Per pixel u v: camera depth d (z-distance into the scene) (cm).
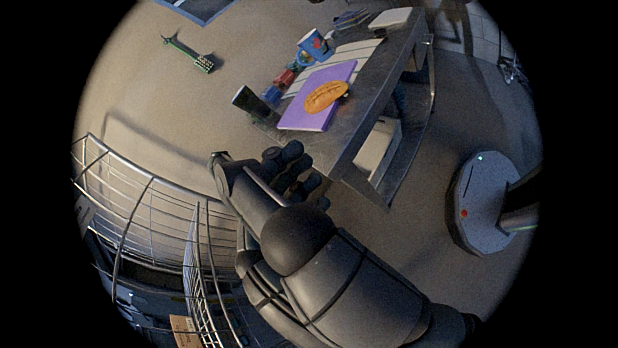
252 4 29.0
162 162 39.5
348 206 101.2
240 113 55.5
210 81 40.8
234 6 25.6
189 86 36.0
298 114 30.4
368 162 79.2
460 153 55.2
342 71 26.9
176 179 46.8
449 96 67.1
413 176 76.9
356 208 96.4
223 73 42.4
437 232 52.1
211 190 61.1
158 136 34.7
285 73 46.9
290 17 42.0
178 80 31.5
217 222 69.8
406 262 57.0
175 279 152.5
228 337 67.4
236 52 40.6
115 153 13.8
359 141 21.1
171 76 28.4
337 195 111.4
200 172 54.2
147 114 27.3
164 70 24.7
